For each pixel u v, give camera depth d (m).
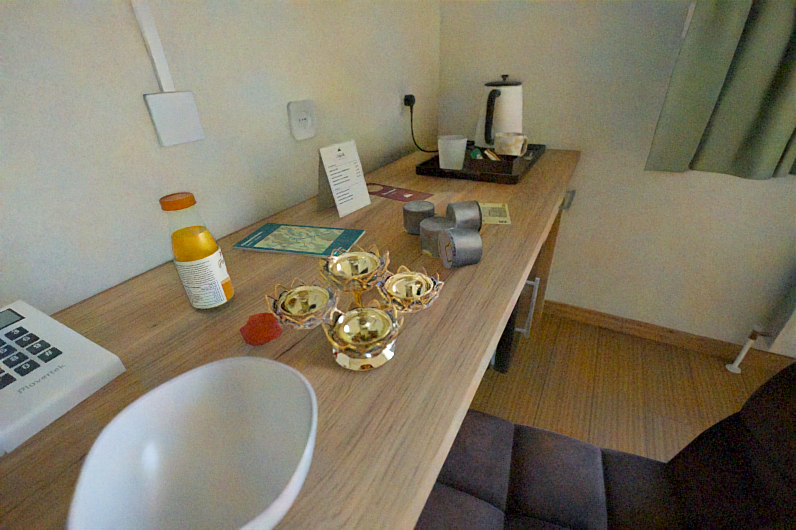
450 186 0.913
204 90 0.613
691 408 1.151
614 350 1.400
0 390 0.319
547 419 1.142
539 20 1.156
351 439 0.297
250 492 0.250
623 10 1.043
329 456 0.284
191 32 0.574
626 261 1.367
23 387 0.324
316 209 0.802
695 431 1.078
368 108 1.040
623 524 0.481
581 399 1.204
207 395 0.289
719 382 1.237
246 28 0.655
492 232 0.652
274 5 0.695
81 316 0.471
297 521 0.243
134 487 0.236
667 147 0.986
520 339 1.481
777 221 1.087
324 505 0.252
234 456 0.274
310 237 0.655
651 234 1.281
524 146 1.055
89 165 0.495
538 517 0.498
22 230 0.448
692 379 1.255
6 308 0.400
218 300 0.459
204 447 0.278
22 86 0.420
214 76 0.623
